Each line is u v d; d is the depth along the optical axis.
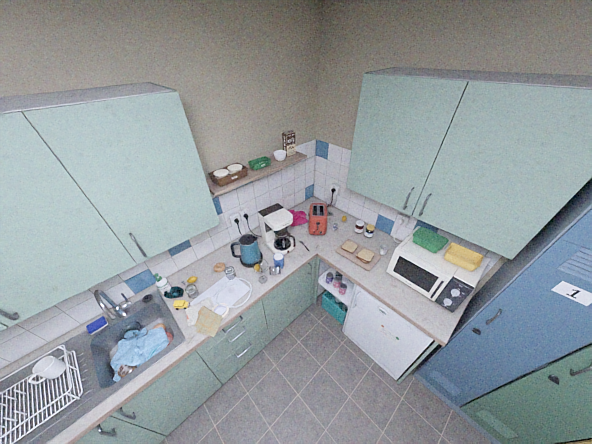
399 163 1.245
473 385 1.465
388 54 1.341
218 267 1.710
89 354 1.255
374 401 1.802
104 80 0.970
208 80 1.238
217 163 1.505
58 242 0.847
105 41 0.922
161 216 1.065
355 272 1.646
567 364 1.012
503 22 0.983
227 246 1.881
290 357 2.059
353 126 1.723
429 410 1.755
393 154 1.246
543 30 0.921
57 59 0.863
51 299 0.921
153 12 0.976
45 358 1.142
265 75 1.446
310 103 1.813
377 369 1.972
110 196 0.889
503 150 0.913
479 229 1.109
